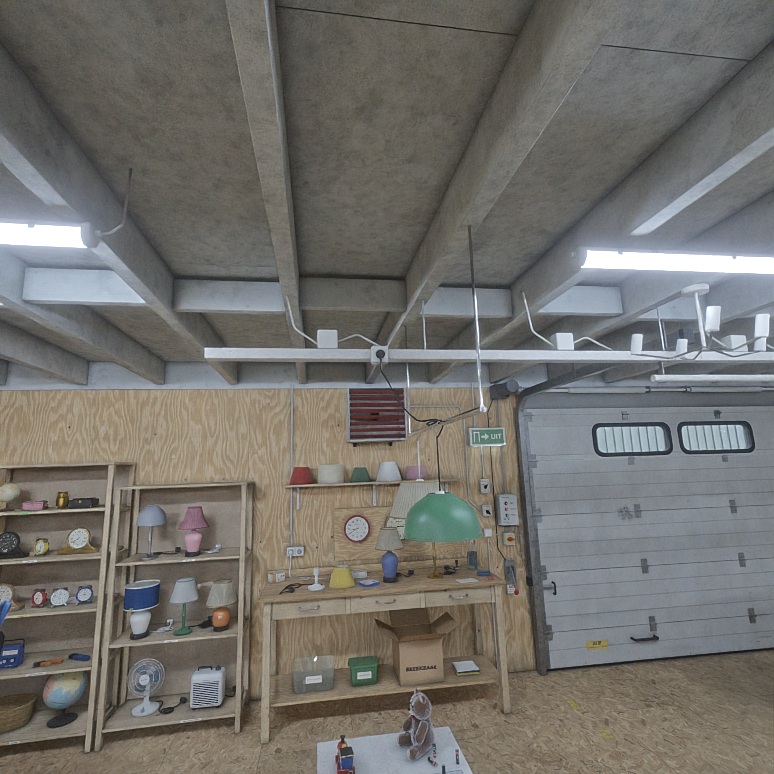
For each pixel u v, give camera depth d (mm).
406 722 1955
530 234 1870
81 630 3362
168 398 3767
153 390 3761
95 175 1388
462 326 3090
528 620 3882
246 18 746
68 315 2320
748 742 2812
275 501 3747
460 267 2161
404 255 2018
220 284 2169
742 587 4178
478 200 1275
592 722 3050
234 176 1443
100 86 1100
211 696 3148
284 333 3120
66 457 3574
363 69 1072
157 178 1443
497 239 1902
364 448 3936
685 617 4046
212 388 3829
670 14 970
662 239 1955
